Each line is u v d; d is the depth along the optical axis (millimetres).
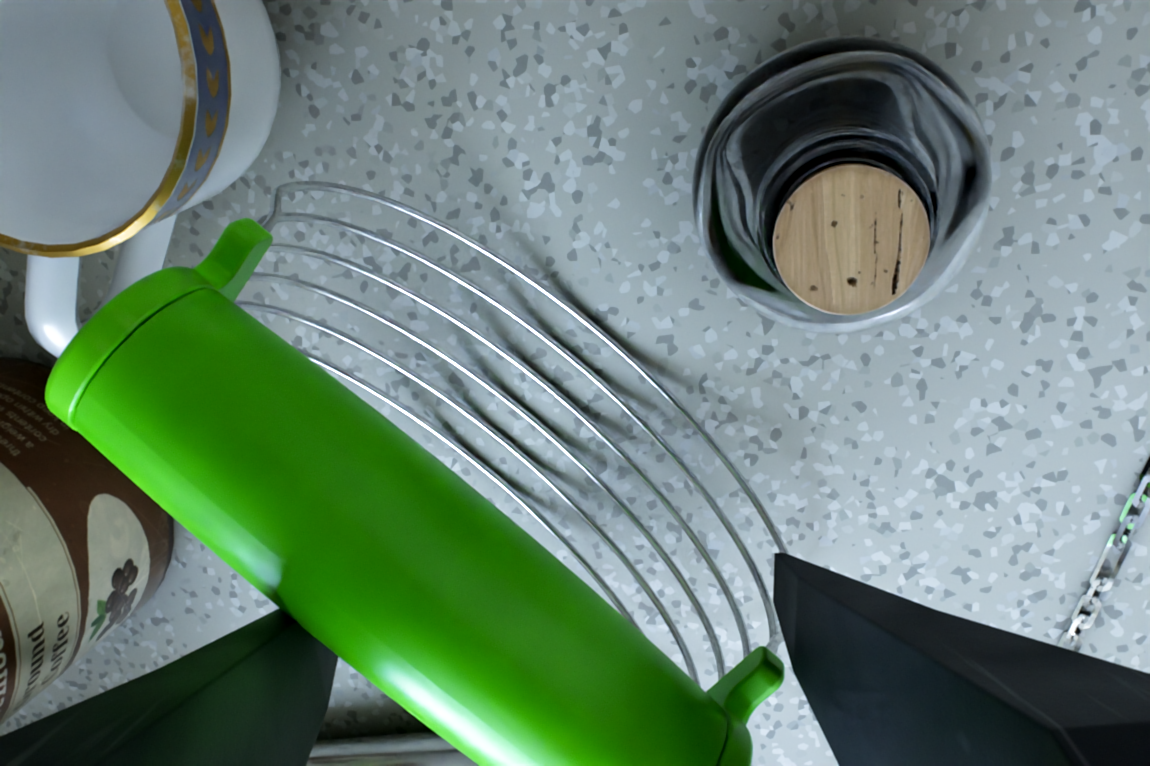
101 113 202
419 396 224
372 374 225
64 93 199
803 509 215
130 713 105
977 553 210
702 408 211
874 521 212
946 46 177
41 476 214
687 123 191
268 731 129
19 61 191
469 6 192
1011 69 177
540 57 192
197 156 161
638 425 216
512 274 209
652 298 205
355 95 203
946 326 195
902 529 212
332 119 205
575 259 205
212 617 260
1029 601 212
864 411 204
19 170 184
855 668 128
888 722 120
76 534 217
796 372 204
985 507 206
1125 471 198
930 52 178
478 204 205
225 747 117
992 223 186
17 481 208
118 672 274
